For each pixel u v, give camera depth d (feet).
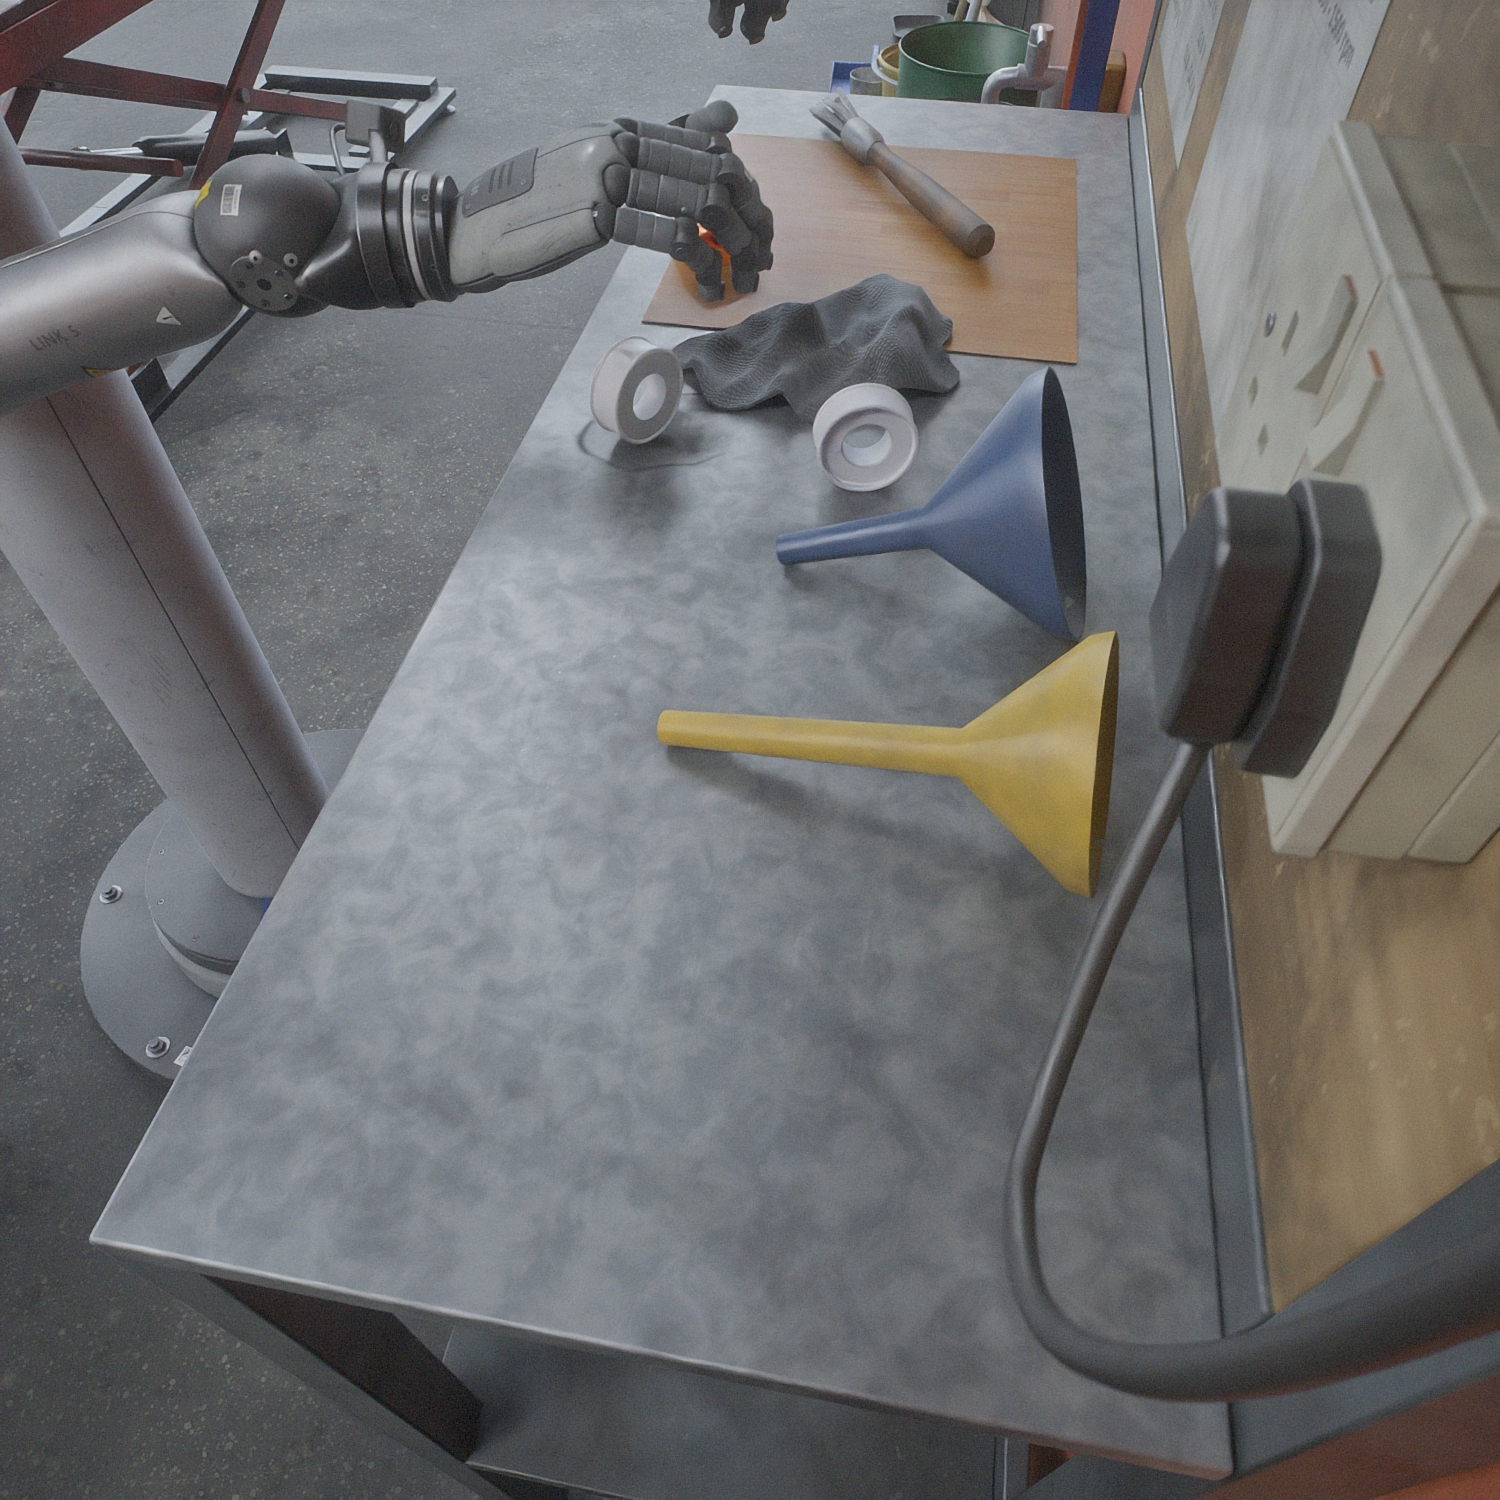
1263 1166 1.003
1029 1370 1.001
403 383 7.350
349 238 1.713
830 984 1.249
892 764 1.337
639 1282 1.048
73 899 4.771
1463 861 0.721
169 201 1.772
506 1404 2.127
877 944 1.282
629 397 1.816
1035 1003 1.235
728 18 1.913
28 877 4.842
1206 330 1.668
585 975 1.255
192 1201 1.094
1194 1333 1.021
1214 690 0.683
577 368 2.064
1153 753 1.468
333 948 1.276
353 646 5.765
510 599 1.657
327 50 11.263
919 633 1.613
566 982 1.249
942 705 1.522
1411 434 0.613
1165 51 2.411
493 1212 1.088
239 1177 1.109
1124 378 2.048
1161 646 0.745
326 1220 1.083
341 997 1.237
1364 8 1.161
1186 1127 1.145
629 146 1.687
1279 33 1.487
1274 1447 0.891
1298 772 0.711
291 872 1.343
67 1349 3.656
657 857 1.359
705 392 1.989
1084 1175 1.113
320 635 5.817
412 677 1.553
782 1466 2.064
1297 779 0.711
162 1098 4.205
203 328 1.828
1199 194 1.854
